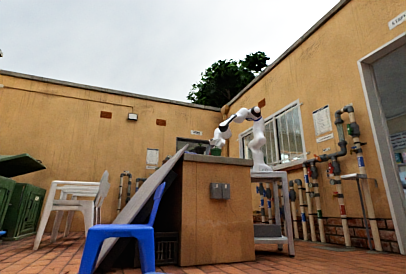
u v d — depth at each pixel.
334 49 2.947
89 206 2.483
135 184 4.721
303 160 3.243
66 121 4.565
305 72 3.377
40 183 4.138
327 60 3.031
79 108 4.719
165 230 1.925
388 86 4.142
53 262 1.636
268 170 2.207
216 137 2.242
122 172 4.692
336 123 2.670
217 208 1.729
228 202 1.774
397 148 5.270
